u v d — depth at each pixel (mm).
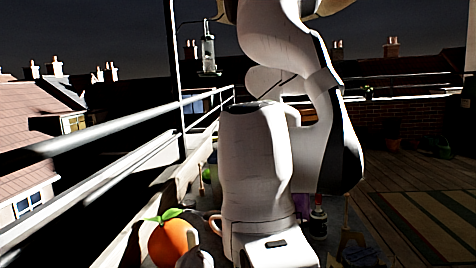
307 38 402
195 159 1023
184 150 1555
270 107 290
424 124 4168
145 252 566
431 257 1717
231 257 287
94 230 2342
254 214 274
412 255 1757
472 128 3715
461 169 3143
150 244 498
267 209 275
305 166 338
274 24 412
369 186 2871
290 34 405
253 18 424
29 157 510
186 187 889
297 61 408
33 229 2413
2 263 454
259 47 428
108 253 443
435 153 3623
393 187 2801
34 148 529
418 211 2286
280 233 274
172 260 480
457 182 2803
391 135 3996
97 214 2638
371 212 2340
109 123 806
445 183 2801
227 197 295
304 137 350
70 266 700
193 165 990
